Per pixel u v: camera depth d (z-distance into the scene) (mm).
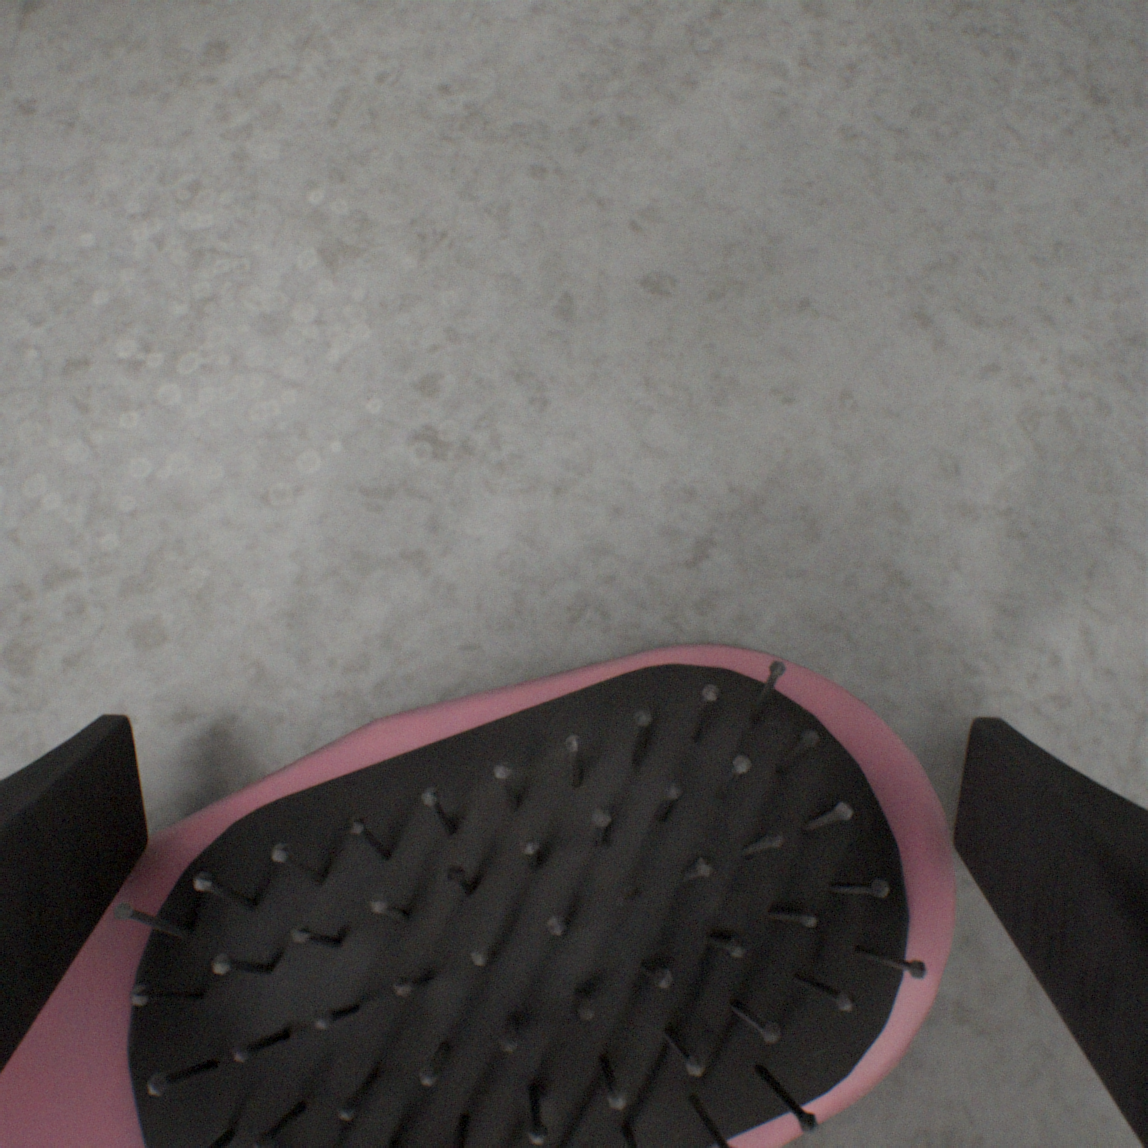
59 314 158
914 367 161
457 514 150
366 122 173
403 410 155
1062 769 101
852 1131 125
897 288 166
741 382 159
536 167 171
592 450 154
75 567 145
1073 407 160
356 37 179
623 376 159
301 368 157
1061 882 94
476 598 146
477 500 151
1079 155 177
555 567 148
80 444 151
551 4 183
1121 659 147
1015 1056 129
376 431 154
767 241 168
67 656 141
